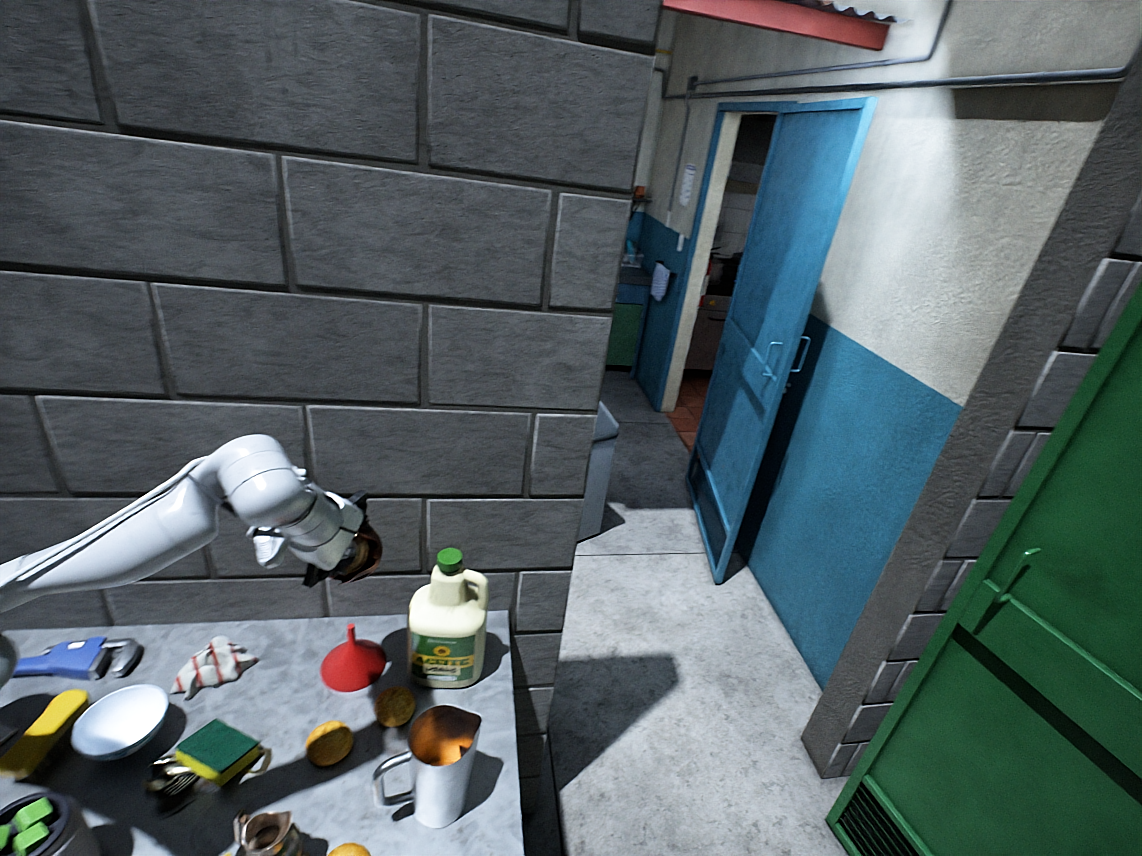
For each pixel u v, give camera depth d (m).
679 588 2.685
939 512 1.507
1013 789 1.295
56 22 0.691
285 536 0.750
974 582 1.329
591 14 0.783
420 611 1.038
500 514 1.164
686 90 3.963
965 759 1.396
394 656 1.150
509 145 0.843
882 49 2.060
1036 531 1.217
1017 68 1.548
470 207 0.874
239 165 0.793
